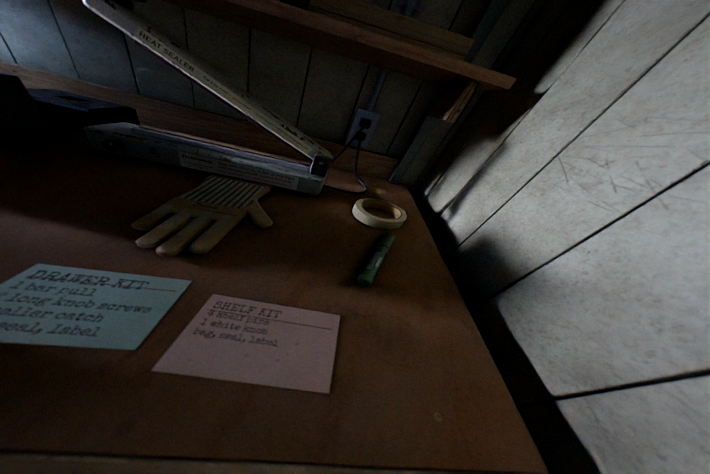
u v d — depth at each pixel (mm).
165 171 407
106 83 576
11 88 335
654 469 159
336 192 513
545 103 363
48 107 432
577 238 254
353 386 181
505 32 483
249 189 397
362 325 232
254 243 299
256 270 260
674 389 162
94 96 554
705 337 157
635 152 231
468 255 415
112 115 480
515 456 167
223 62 537
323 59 526
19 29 508
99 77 567
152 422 138
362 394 178
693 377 163
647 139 225
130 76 564
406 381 195
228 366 172
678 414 157
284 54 522
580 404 206
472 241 417
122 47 523
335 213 425
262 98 588
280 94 580
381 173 675
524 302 287
